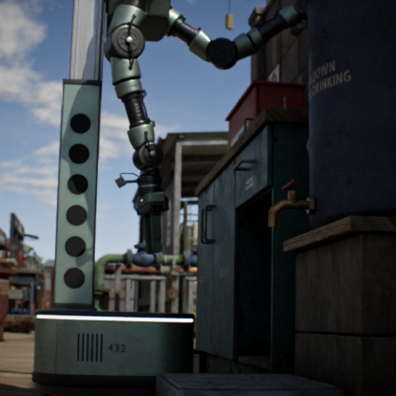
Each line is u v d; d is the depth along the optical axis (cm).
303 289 213.0
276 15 268.1
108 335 213.5
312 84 202.3
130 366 213.2
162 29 249.3
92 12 241.3
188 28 269.8
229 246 298.4
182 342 218.8
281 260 236.6
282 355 232.6
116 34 217.6
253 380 189.0
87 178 232.4
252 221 290.5
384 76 181.8
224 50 266.4
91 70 238.7
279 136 241.9
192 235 1076.2
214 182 339.8
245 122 411.8
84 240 229.8
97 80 236.9
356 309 170.2
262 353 284.2
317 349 197.5
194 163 1293.5
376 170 179.9
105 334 213.4
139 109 218.8
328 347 188.6
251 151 264.6
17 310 1163.0
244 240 289.1
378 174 179.5
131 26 218.3
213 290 331.3
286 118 240.9
